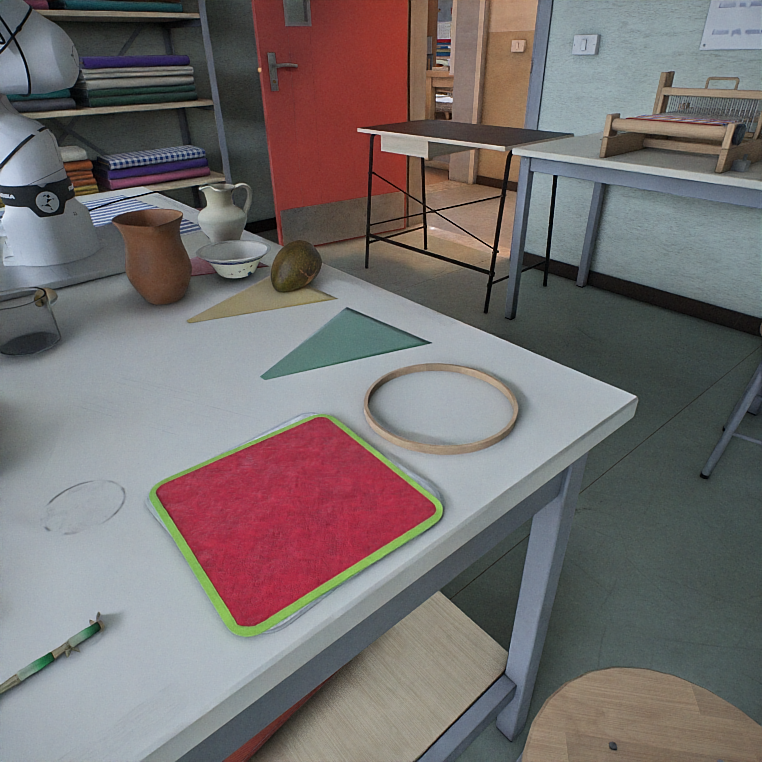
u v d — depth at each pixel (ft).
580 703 2.080
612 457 5.602
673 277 8.492
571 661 3.756
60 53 2.911
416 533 1.502
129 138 10.244
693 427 6.018
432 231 12.573
